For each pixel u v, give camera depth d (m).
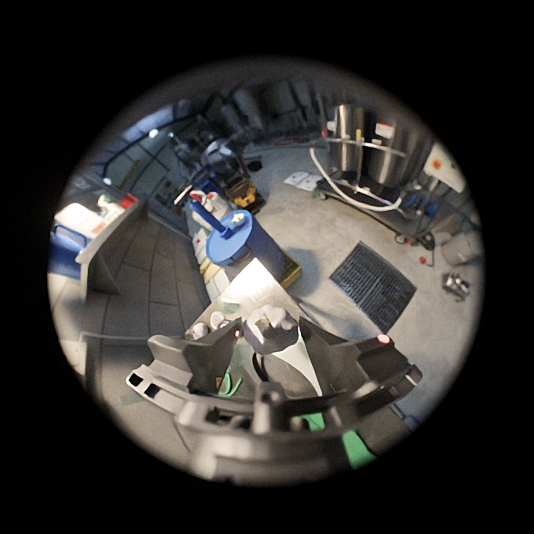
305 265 1.168
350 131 0.461
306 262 1.174
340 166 0.841
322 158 1.673
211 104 2.765
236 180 1.541
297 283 1.144
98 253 0.170
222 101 2.465
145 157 3.773
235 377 0.229
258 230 0.569
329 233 1.159
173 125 3.307
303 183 1.487
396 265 0.744
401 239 0.708
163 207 2.477
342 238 1.077
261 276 0.298
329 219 1.210
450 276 0.344
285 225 1.451
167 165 5.252
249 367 0.227
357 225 1.037
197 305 0.738
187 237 1.421
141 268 0.499
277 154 2.525
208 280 0.923
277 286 0.270
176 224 2.545
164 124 2.857
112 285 0.254
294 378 0.181
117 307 0.260
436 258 0.507
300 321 0.108
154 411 0.125
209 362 0.054
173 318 0.499
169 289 0.613
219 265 0.579
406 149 0.254
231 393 0.207
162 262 0.707
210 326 0.317
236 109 2.299
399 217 0.668
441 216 0.486
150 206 1.851
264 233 0.646
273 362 0.212
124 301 0.305
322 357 0.062
